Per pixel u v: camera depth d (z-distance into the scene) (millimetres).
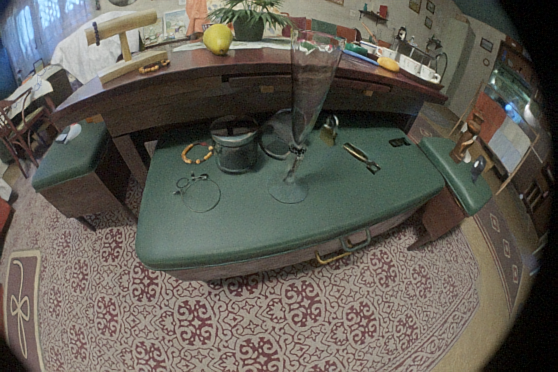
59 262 475
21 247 427
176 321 441
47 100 780
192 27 991
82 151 388
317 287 535
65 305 352
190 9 938
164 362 328
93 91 236
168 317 446
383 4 1308
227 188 307
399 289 480
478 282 341
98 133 451
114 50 701
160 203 285
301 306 493
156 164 352
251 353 385
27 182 783
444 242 575
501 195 727
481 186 307
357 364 315
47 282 382
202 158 356
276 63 271
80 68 672
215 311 480
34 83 588
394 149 398
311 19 1467
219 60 277
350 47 453
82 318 348
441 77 1888
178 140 402
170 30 1352
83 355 233
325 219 273
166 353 354
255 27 438
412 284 480
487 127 861
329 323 442
